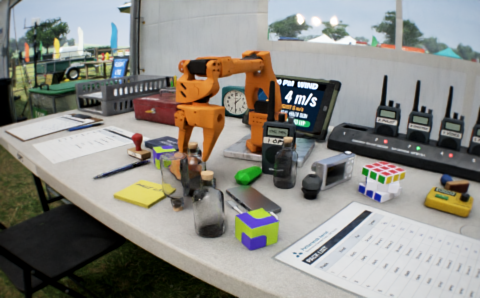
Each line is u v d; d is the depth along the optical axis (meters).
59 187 0.582
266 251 0.391
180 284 1.204
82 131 0.916
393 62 0.928
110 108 1.109
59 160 0.670
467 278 0.298
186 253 0.383
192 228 0.439
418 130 0.686
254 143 0.686
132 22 1.520
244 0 1.150
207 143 0.494
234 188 0.553
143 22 1.497
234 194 0.531
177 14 1.364
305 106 0.871
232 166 0.672
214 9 1.244
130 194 0.517
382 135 0.735
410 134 0.700
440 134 0.655
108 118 1.084
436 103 0.888
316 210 0.496
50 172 0.603
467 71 0.793
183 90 0.481
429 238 0.399
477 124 0.593
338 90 0.829
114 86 1.092
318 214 0.483
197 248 0.393
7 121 3.058
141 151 0.700
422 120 0.672
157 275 1.248
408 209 0.489
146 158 0.698
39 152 0.720
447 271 0.320
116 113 1.138
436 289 0.291
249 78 0.622
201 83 0.463
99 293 1.084
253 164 0.686
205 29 1.302
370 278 0.328
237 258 0.375
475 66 0.772
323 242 0.408
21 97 6.378
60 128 0.936
